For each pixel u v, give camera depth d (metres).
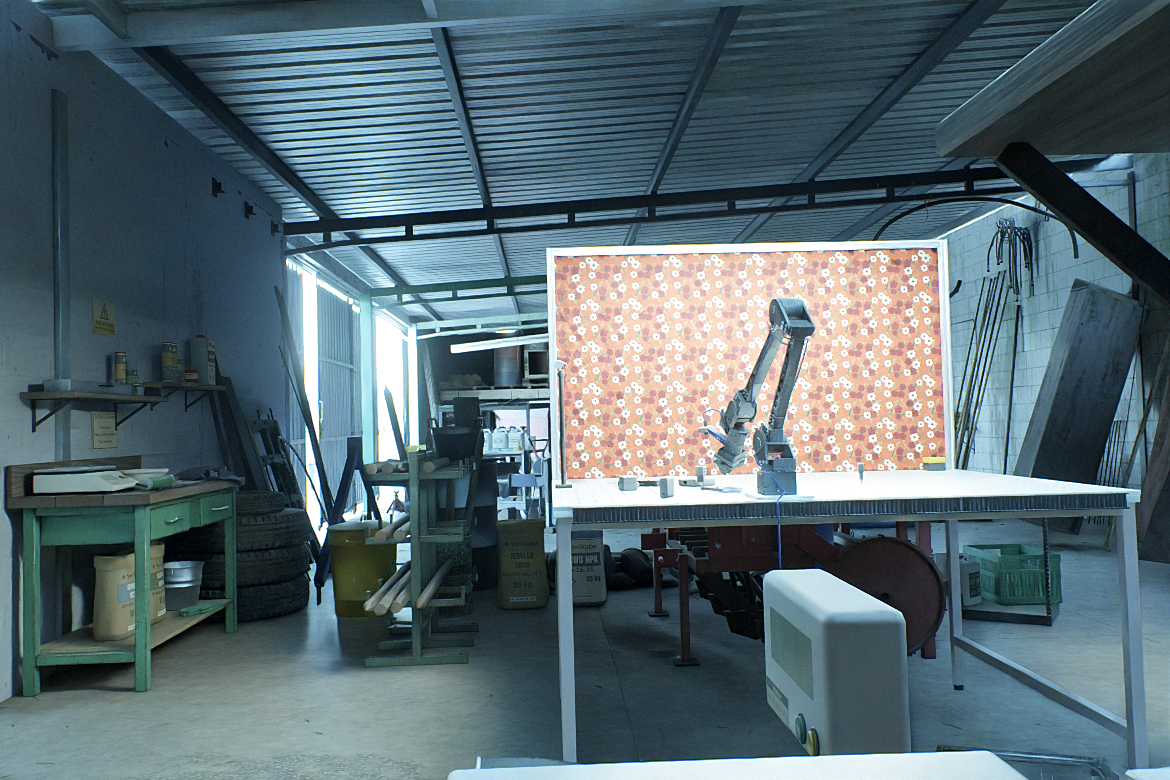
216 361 6.988
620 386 4.106
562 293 4.113
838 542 5.647
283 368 8.932
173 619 5.026
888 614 0.873
